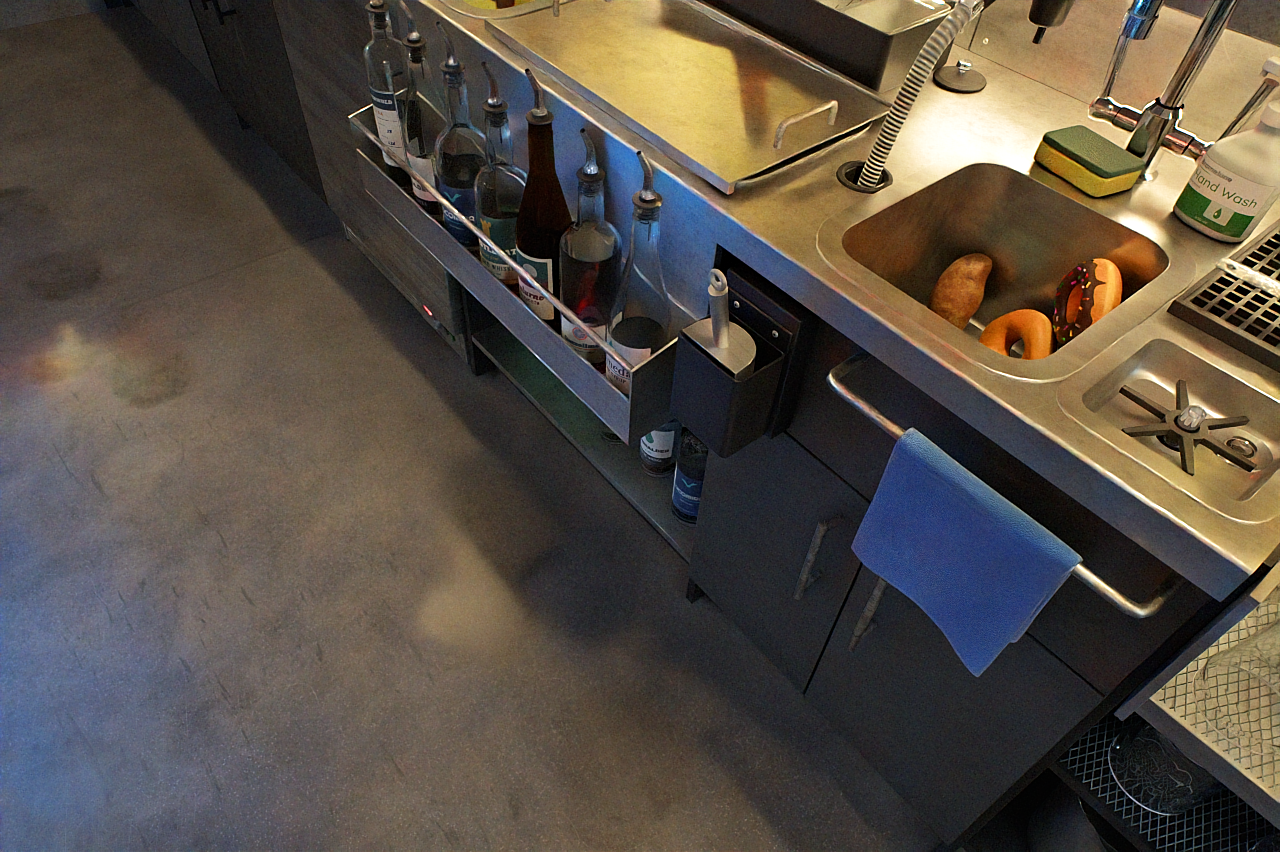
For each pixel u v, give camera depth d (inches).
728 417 36.40
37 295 79.58
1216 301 31.78
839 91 41.55
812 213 35.51
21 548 61.63
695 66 42.64
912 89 35.27
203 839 49.39
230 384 73.23
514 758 53.12
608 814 51.18
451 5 46.99
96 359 74.47
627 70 42.52
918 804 47.18
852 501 39.34
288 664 56.59
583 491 67.27
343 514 64.76
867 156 38.75
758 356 37.47
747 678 57.37
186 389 72.61
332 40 62.70
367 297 81.68
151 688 55.15
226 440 69.08
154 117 101.31
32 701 54.32
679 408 39.29
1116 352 30.32
